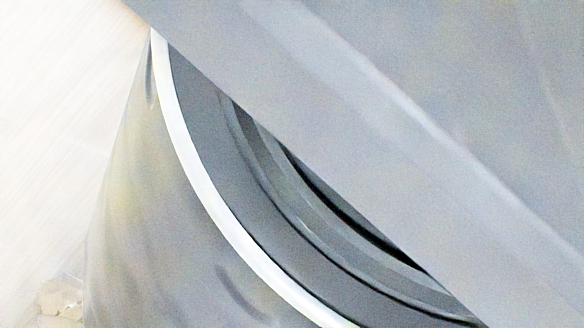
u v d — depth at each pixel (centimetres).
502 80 9.3
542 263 11.0
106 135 50.5
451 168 10.8
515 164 10.3
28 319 50.8
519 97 9.3
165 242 20.2
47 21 51.6
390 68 10.5
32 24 51.7
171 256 20.2
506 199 10.8
